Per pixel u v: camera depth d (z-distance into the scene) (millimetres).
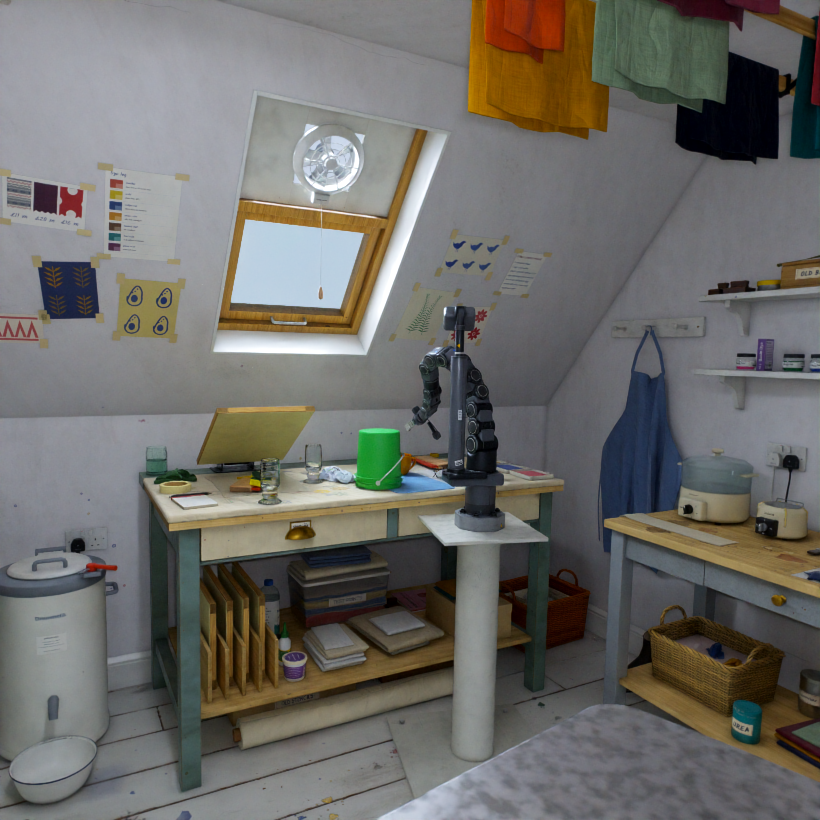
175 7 1636
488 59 1103
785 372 2202
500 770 614
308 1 1651
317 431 2922
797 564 1881
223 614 2211
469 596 2117
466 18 1717
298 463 2841
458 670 2164
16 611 2056
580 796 580
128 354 2341
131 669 2623
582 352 3278
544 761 629
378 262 2598
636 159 2510
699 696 2212
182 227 2064
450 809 560
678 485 2725
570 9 1189
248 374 2611
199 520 1926
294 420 2323
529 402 3449
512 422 3431
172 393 2544
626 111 2335
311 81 1880
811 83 1385
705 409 2661
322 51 1832
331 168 2220
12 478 2382
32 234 1917
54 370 2281
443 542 1972
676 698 2239
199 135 1880
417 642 2468
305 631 2647
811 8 1633
